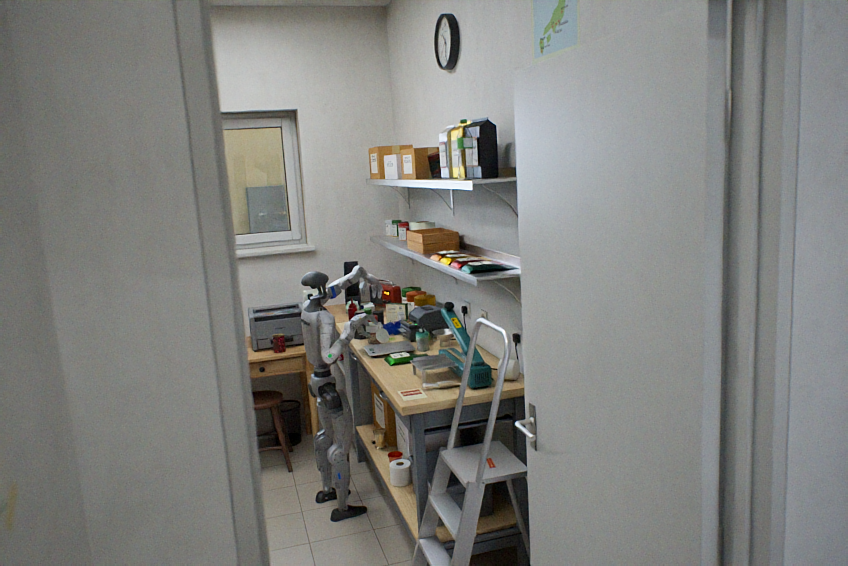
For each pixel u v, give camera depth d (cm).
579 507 183.8
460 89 332.4
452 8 331.2
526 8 255.5
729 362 125.2
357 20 447.5
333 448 350.6
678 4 173.8
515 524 296.8
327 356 328.9
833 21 107.3
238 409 89.9
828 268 114.4
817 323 115.5
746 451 121.7
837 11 107.2
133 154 81.7
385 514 358.8
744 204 115.8
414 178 345.2
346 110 454.2
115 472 86.6
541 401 202.1
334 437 466.3
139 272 83.9
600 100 151.7
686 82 122.1
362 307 434.2
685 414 132.5
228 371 88.7
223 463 90.4
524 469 240.8
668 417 138.3
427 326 359.3
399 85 439.3
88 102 79.5
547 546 209.0
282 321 418.1
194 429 88.6
